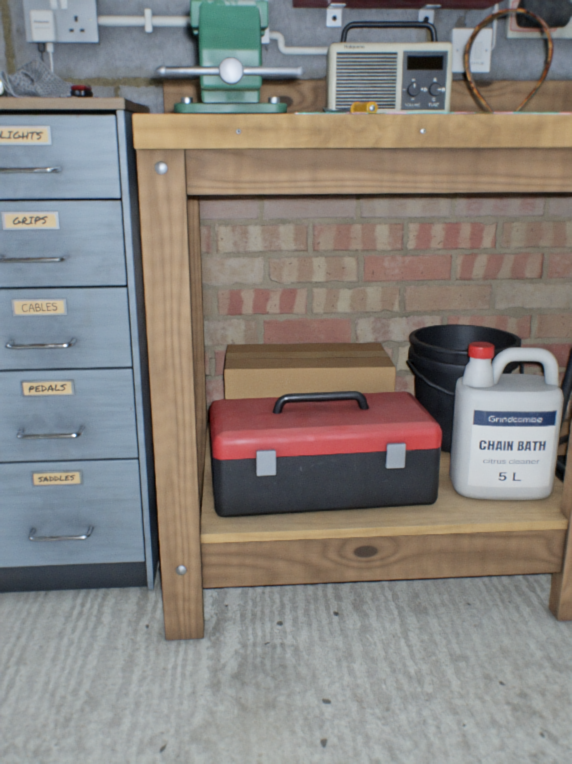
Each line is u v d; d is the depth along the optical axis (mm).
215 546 1319
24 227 1278
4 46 1583
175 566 1314
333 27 1618
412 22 1522
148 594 1498
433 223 1762
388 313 1820
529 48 1660
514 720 1172
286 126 1082
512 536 1357
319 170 1138
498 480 1413
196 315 1711
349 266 1778
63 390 1370
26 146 1241
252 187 1139
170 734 1146
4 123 1228
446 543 1351
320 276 1780
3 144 1236
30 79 1476
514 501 1426
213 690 1237
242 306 1789
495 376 1407
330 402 1473
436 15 1626
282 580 1350
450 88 1525
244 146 1087
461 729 1154
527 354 1392
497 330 1711
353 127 1090
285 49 1605
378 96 1522
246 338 1813
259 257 1756
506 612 1438
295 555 1336
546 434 1385
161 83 1627
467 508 1399
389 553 1349
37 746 1124
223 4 957
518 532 1355
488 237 1781
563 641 1355
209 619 1419
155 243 1144
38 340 1341
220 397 1854
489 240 1784
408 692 1231
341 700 1214
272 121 1079
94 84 1618
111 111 1326
